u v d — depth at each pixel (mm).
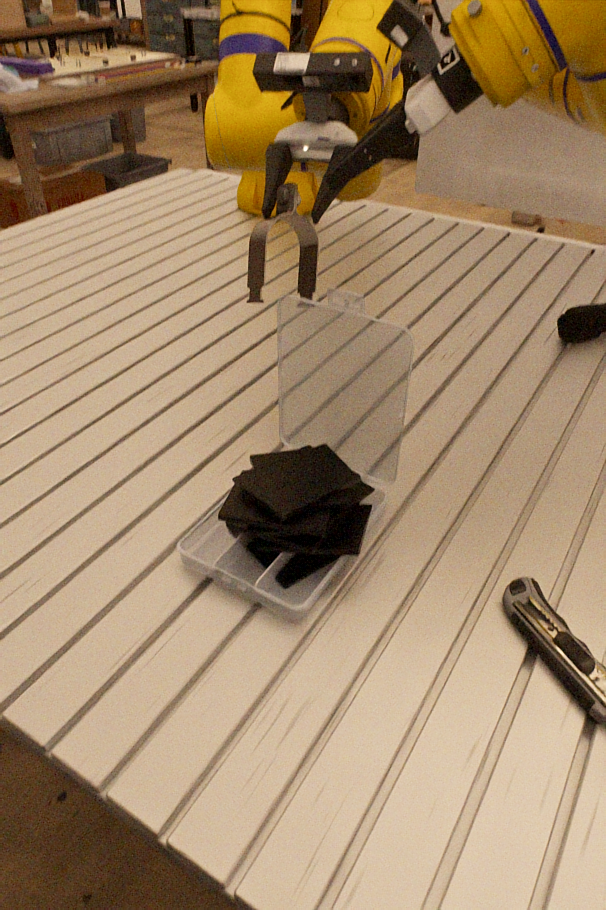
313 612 587
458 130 1972
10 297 1108
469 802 469
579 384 894
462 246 1322
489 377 908
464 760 481
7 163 4520
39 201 2468
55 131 4313
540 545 654
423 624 577
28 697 520
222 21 872
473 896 412
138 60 2919
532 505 718
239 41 857
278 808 465
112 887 1053
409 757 483
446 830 443
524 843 437
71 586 610
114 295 1116
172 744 490
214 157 899
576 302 1100
